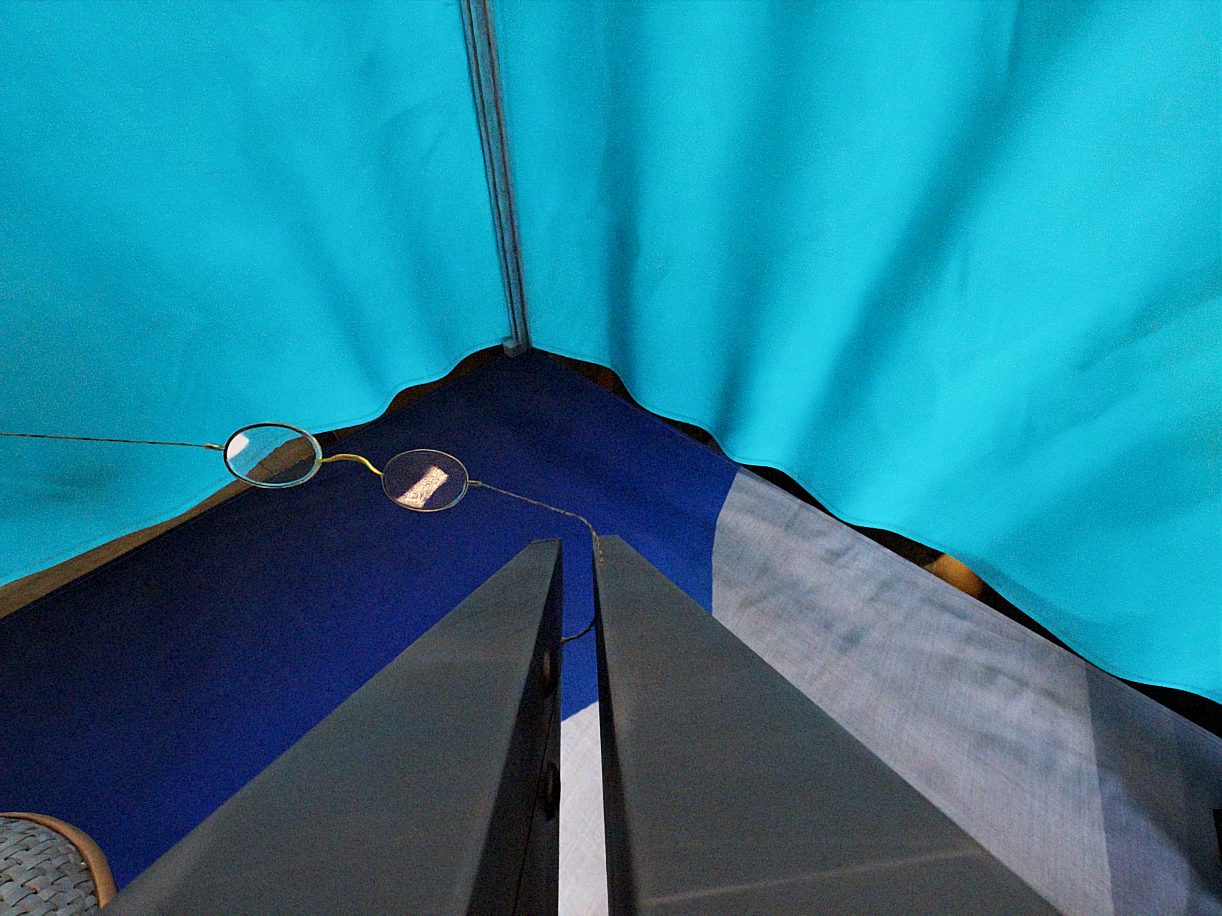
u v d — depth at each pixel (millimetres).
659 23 296
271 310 364
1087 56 202
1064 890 261
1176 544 285
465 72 392
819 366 388
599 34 340
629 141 363
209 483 397
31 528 322
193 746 274
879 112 263
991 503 367
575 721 301
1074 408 293
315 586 351
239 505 397
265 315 364
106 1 232
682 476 467
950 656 355
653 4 292
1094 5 194
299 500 406
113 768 263
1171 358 249
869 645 356
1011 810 287
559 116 411
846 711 320
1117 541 309
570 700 310
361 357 449
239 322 359
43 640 308
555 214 478
